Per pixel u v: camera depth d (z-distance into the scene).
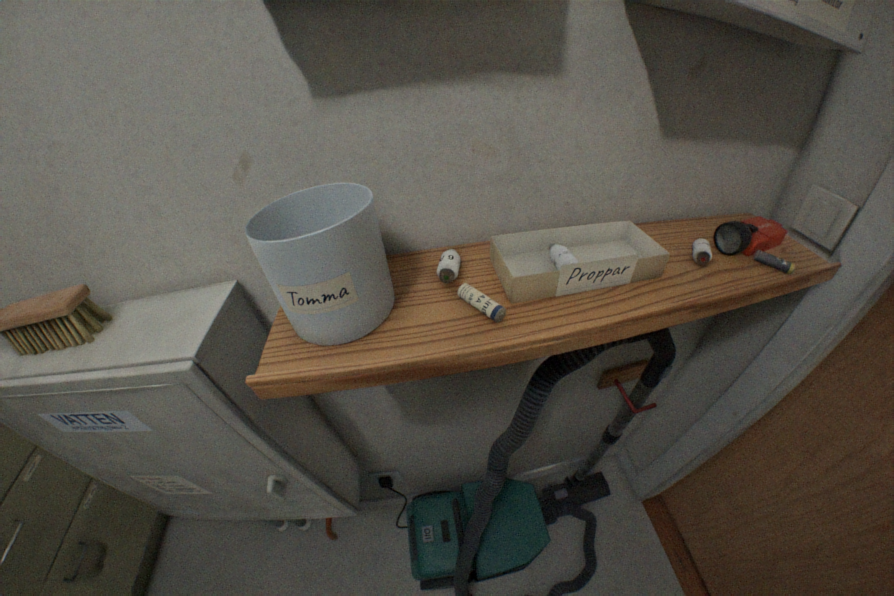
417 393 0.551
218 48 0.198
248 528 0.886
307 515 0.569
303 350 0.249
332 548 0.855
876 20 0.189
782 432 0.475
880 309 0.295
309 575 0.782
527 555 0.678
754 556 0.502
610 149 0.318
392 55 0.233
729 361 0.554
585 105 0.284
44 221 0.236
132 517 0.696
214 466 0.371
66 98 0.178
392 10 0.210
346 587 0.760
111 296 0.318
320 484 0.463
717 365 0.589
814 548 0.366
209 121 0.233
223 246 0.314
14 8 0.119
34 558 0.375
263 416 0.347
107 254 0.283
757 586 0.476
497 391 0.592
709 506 0.670
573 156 0.318
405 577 0.788
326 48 0.220
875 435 0.295
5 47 0.132
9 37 0.129
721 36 0.242
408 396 0.553
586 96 0.278
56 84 0.168
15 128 0.173
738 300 0.261
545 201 0.349
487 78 0.257
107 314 0.290
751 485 0.542
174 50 0.189
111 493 0.654
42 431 0.275
